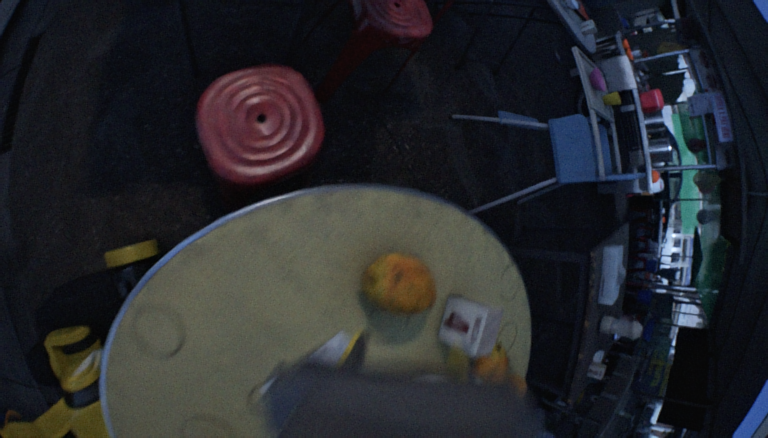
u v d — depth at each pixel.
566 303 2.223
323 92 0.939
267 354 0.242
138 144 0.641
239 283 0.231
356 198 0.295
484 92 1.518
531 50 1.924
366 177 1.112
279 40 0.892
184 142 0.739
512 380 0.094
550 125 0.974
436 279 0.355
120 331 0.158
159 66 0.647
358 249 0.297
